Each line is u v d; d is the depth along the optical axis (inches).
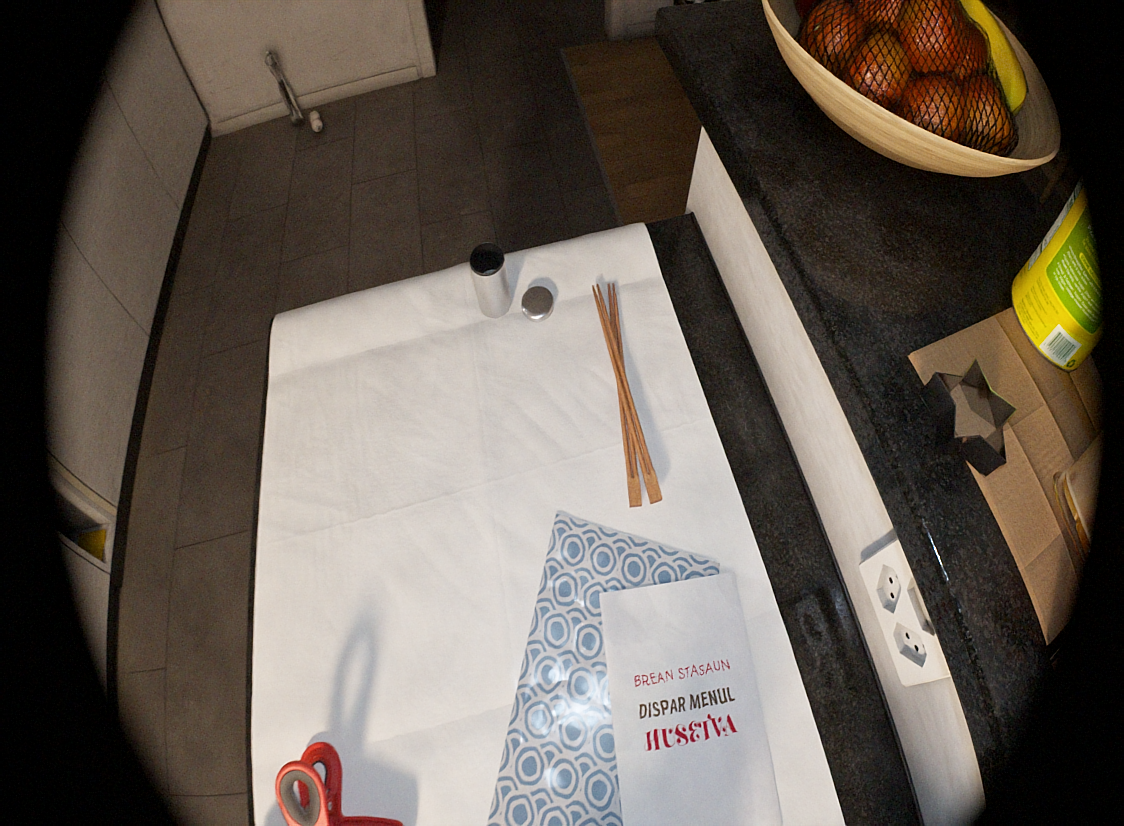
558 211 75.52
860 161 15.08
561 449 19.33
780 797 14.01
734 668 15.68
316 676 15.68
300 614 16.58
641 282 23.03
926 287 12.76
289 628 16.35
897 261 13.17
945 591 9.40
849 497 15.95
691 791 14.14
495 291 20.90
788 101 16.45
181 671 46.46
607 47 96.30
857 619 16.22
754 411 20.02
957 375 10.39
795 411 18.60
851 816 13.63
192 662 46.97
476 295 22.73
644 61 93.93
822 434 17.03
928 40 11.29
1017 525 9.58
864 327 12.17
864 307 12.45
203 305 68.63
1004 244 13.57
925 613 12.77
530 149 82.16
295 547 17.63
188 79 77.84
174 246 72.02
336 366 21.14
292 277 70.51
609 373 20.84
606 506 18.29
